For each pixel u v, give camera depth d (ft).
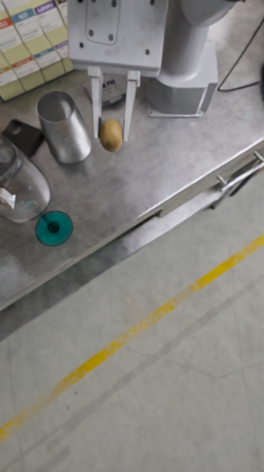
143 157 1.738
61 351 3.951
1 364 3.901
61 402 3.746
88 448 3.588
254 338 4.028
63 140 1.454
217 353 3.953
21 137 1.736
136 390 3.790
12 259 1.504
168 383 3.821
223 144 1.772
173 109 1.784
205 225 4.633
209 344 3.992
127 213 1.602
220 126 1.821
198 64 1.630
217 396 3.779
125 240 3.634
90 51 1.182
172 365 3.895
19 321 3.278
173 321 4.095
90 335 4.023
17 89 1.838
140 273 4.342
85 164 1.718
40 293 3.390
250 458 3.582
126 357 3.925
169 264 4.395
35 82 1.870
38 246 1.530
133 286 4.270
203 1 1.009
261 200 4.799
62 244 1.534
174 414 3.705
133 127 1.818
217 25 2.124
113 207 1.616
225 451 3.595
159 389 3.796
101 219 1.588
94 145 1.767
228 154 1.746
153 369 3.876
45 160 1.725
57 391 3.786
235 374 3.869
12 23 1.810
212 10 1.033
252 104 1.880
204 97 1.727
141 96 1.907
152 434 3.634
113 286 4.269
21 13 1.802
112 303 4.180
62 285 3.424
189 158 1.736
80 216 1.594
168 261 4.413
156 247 4.494
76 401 3.748
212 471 3.533
